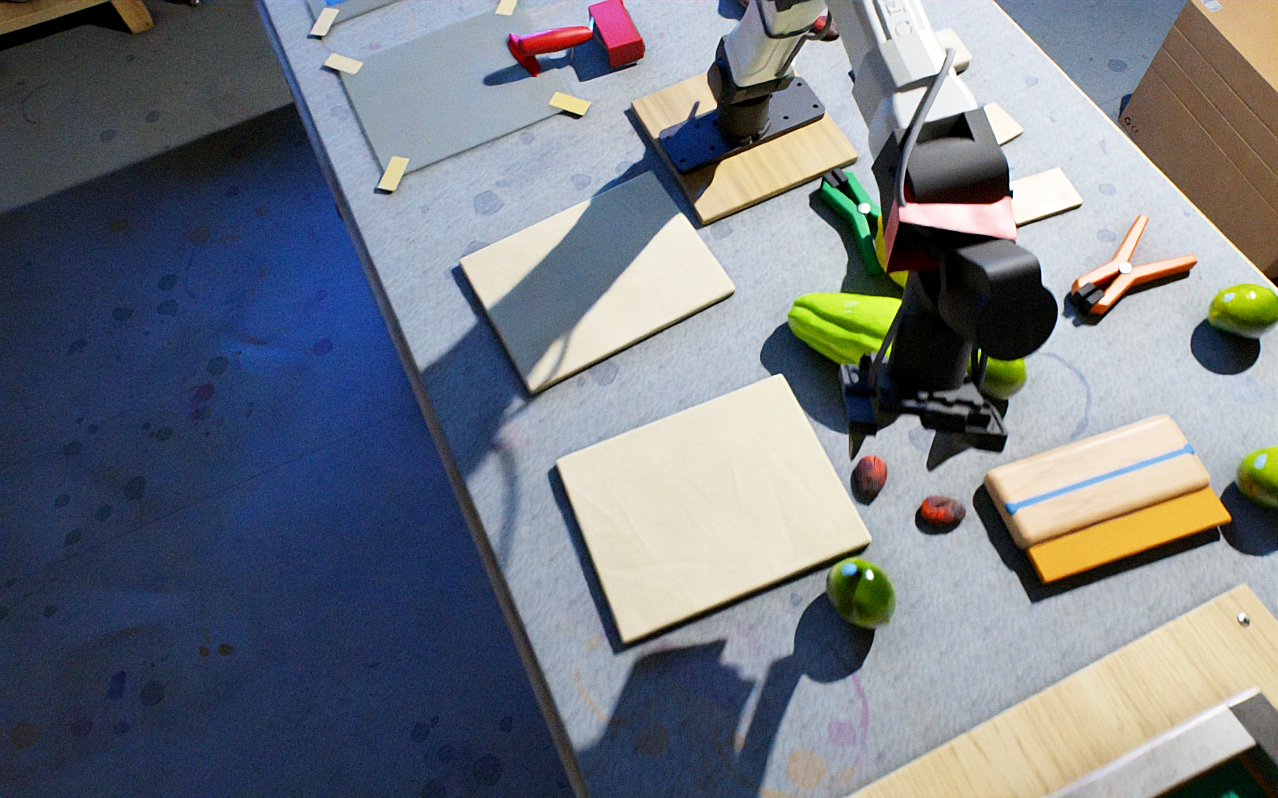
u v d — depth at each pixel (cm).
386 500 190.3
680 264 105.6
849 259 105.8
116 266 222.5
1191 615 84.3
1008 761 79.8
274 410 201.7
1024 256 59.7
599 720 84.5
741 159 112.0
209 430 200.4
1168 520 87.8
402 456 194.6
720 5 125.9
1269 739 76.2
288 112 242.1
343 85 123.5
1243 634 83.3
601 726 84.3
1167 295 101.0
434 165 116.2
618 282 105.0
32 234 228.7
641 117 116.1
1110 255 103.8
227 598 182.9
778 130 112.4
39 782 169.5
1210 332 98.6
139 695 175.3
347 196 114.8
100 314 216.3
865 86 67.2
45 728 173.7
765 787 81.1
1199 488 88.8
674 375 100.3
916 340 68.8
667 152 112.2
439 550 184.6
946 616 86.8
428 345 104.1
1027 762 79.6
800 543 89.7
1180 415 94.5
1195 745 76.2
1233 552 87.9
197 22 260.1
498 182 114.3
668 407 98.6
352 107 121.6
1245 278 101.3
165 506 192.9
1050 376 97.4
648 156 114.7
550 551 92.1
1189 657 82.7
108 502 194.1
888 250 66.2
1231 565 87.3
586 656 87.2
